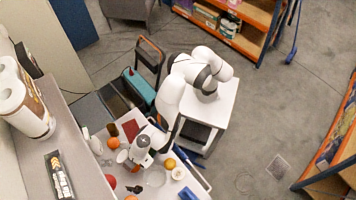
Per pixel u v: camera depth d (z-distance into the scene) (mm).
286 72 1588
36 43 1871
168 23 2930
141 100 1659
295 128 1158
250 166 1184
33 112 558
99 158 1120
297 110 1256
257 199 935
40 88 811
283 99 1424
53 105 726
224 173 1265
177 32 2735
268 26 1525
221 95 1135
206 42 2405
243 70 1896
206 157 1401
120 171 1013
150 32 2869
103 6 2993
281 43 1848
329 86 1154
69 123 646
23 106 526
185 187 777
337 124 807
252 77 1783
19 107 517
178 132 1642
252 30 2056
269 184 967
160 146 833
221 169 1305
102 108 1679
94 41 3221
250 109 1561
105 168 1058
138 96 1687
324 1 1800
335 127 792
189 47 2468
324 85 1204
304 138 1034
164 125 1876
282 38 1882
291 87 1448
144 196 852
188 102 1210
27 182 522
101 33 3331
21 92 533
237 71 1926
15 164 571
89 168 506
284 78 1560
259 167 1130
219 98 1125
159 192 839
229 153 1374
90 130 1559
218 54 2201
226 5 1956
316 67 1386
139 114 1253
